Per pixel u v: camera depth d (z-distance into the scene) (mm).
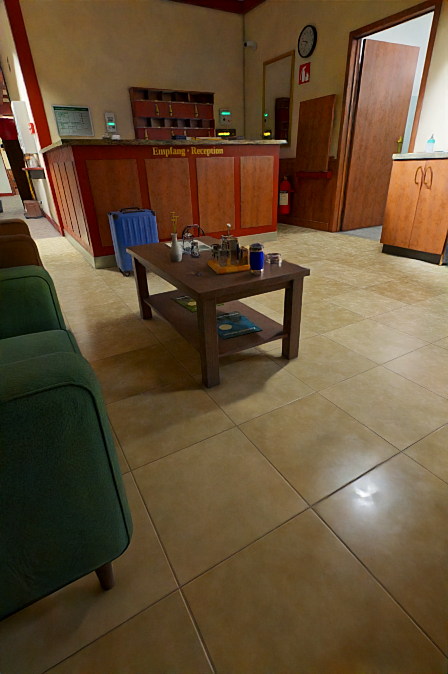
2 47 5640
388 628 726
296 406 1384
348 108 4041
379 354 1732
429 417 1304
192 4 4698
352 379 1542
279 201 5158
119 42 4469
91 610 770
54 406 519
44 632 737
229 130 5569
